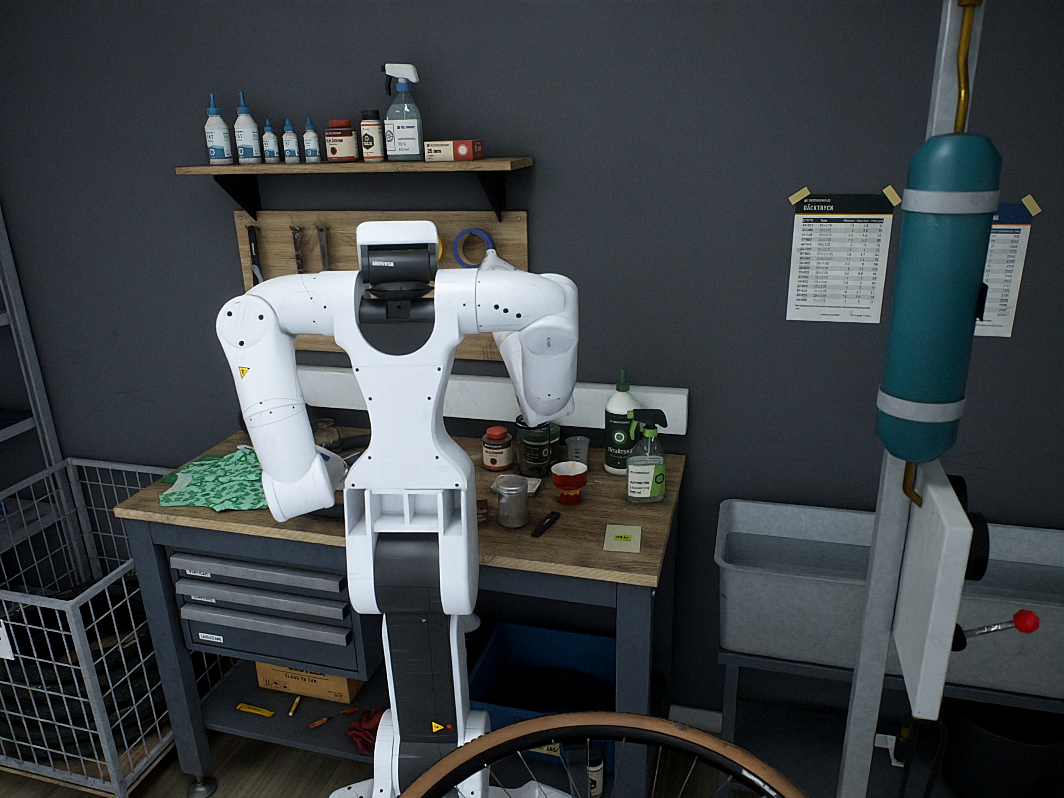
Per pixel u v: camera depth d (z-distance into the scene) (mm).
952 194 905
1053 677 1636
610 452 1958
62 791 2205
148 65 2149
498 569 1647
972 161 891
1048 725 1889
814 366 1925
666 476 1954
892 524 1159
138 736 2219
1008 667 1656
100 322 2492
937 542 982
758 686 2270
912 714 1085
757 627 1788
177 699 2066
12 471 2831
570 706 2156
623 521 1743
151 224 2317
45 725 2182
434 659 1361
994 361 1808
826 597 1711
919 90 1672
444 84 1945
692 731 1252
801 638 1767
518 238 2007
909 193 946
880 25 1652
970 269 933
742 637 1809
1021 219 1697
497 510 1809
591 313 2037
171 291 2377
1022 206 1689
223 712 2176
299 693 2233
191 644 2022
